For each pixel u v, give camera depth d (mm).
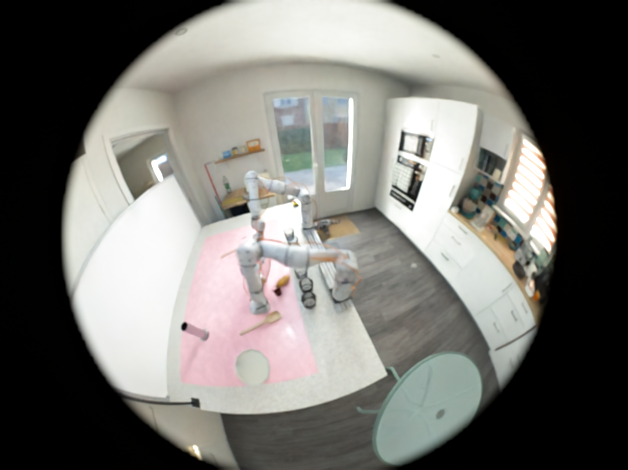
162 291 682
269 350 595
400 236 2223
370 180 2484
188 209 1257
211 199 1936
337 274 563
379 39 406
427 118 1055
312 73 1153
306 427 574
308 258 534
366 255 1997
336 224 2590
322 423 601
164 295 689
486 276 806
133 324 341
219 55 499
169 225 920
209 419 423
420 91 1201
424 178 1494
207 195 1873
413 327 1162
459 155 891
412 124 1306
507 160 424
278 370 518
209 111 1155
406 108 1255
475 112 466
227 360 535
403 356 967
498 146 465
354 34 413
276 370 518
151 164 2160
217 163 1636
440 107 814
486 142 592
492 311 655
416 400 310
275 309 770
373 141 1979
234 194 1804
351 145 1982
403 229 2142
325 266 934
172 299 757
